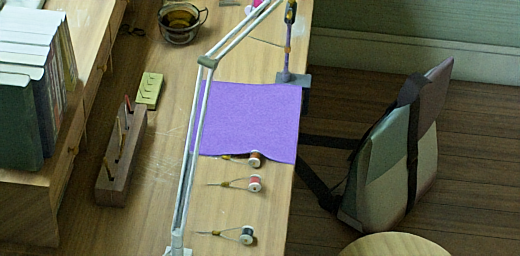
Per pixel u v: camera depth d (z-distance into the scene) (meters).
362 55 3.400
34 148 1.714
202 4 2.431
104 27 2.055
